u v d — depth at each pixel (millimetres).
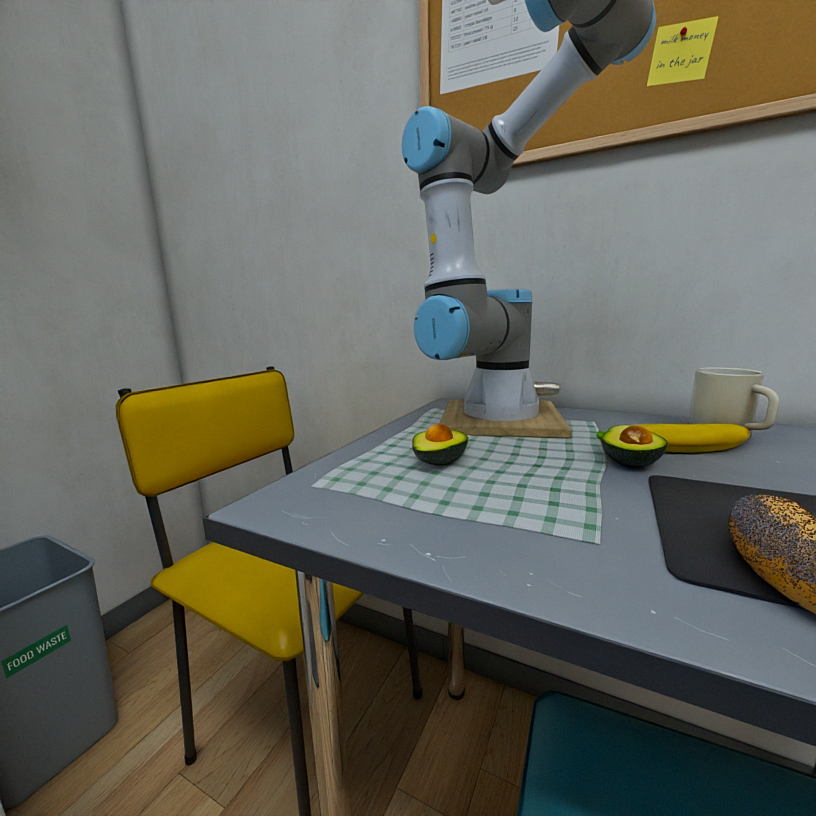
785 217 597
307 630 439
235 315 1153
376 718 934
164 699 994
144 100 1126
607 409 765
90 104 1043
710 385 570
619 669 234
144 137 1158
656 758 408
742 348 654
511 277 790
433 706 960
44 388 1008
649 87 624
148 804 779
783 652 222
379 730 907
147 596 1282
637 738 430
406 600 296
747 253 625
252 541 364
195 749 857
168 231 1200
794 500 386
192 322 1243
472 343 554
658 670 224
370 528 362
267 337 1116
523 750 858
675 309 683
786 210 595
